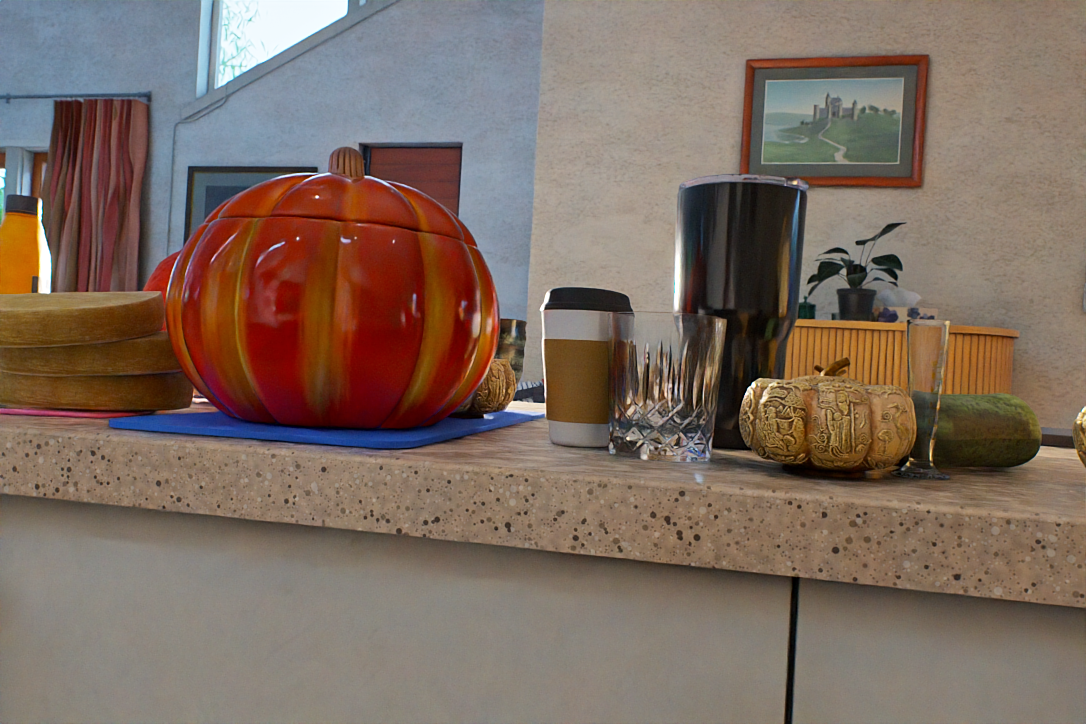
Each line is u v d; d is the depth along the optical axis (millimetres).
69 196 4983
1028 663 408
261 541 499
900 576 403
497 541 447
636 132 3390
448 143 4625
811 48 3248
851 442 468
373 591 483
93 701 522
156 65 5006
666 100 3366
